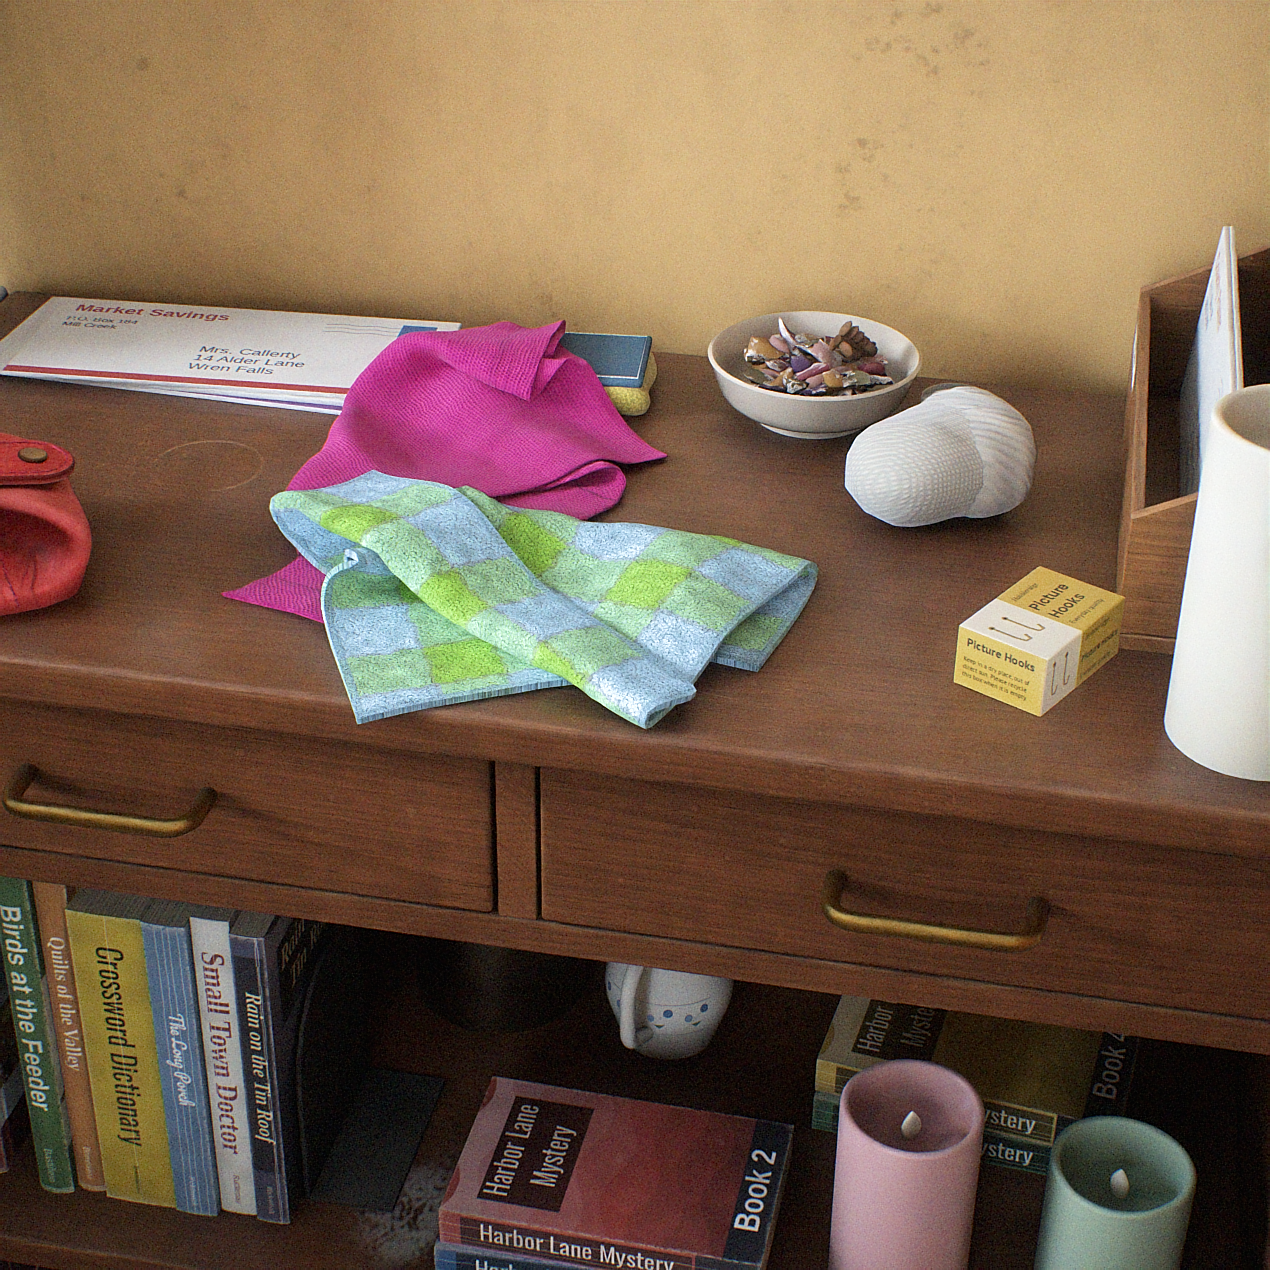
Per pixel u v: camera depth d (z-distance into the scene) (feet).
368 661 3.378
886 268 4.308
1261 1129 4.105
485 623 3.400
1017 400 4.202
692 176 4.294
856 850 3.342
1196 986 3.343
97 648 3.427
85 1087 4.143
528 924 3.547
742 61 4.163
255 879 3.607
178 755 3.509
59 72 4.446
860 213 4.264
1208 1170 4.355
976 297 4.302
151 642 3.443
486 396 4.054
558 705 3.308
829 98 4.165
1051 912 3.328
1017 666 3.283
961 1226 3.934
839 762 3.199
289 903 3.624
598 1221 4.011
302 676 3.367
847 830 3.327
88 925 3.922
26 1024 4.060
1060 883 3.299
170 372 4.192
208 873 3.636
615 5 4.158
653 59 4.194
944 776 3.174
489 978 4.585
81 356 4.248
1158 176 4.116
